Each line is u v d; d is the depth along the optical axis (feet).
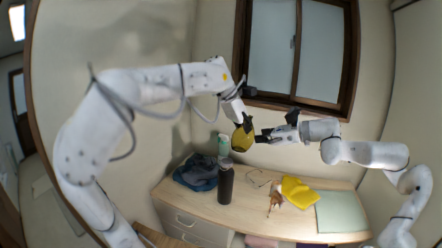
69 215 2.609
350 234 1.370
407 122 1.262
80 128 0.411
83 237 2.245
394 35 1.348
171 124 2.694
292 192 2.339
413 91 1.089
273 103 2.850
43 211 1.830
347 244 1.677
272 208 2.117
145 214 2.117
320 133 1.359
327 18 2.050
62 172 0.342
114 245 0.714
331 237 1.432
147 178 2.185
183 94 0.975
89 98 0.437
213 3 2.400
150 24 1.648
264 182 2.734
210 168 2.667
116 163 1.562
